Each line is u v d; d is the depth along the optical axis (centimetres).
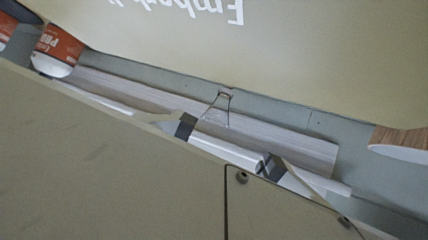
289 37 12.0
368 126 40.9
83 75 62.7
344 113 20.9
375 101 15.9
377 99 15.5
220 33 14.4
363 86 14.4
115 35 22.9
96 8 17.7
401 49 9.8
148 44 21.9
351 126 41.7
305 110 44.8
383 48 10.2
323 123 43.2
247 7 10.8
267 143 43.5
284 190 5.5
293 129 44.4
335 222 5.2
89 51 67.0
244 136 45.2
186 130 8.7
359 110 18.8
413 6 7.6
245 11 11.2
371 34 9.6
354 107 18.5
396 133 24.2
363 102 16.9
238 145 41.9
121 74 61.0
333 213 5.7
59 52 49.9
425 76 11.1
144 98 54.7
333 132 42.2
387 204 37.0
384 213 36.8
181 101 51.5
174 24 15.5
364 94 15.5
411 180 37.0
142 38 20.8
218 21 13.0
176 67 26.6
